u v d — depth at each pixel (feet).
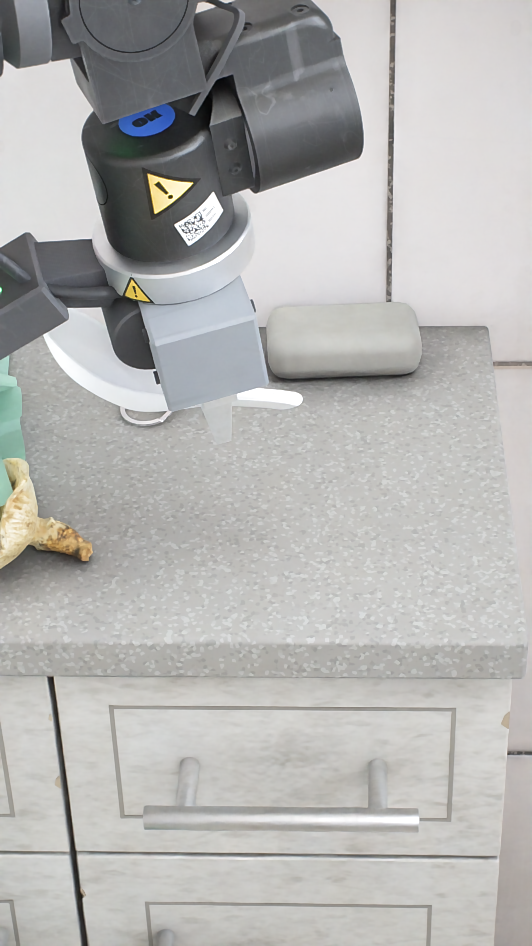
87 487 3.080
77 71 2.286
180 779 2.894
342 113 2.318
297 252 3.438
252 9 2.299
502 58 3.193
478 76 3.214
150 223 2.337
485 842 3.016
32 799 3.002
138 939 3.199
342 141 2.343
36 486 3.087
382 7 3.147
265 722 2.877
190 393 2.440
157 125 2.312
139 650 2.746
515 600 2.787
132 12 2.155
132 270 2.394
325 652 2.732
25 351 3.473
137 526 2.980
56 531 2.886
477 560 2.875
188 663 2.758
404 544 2.917
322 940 3.179
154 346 2.368
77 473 3.117
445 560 2.878
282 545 2.924
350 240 3.418
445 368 3.374
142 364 2.500
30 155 3.344
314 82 2.303
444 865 3.053
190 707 2.863
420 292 3.478
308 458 3.134
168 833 3.036
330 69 2.307
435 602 2.789
